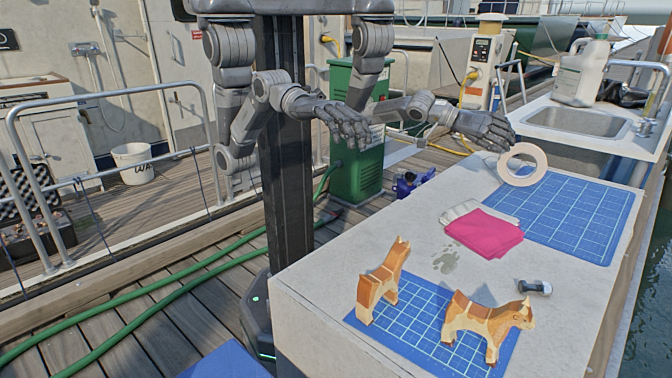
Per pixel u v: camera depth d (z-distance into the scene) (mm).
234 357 668
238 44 803
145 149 2951
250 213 2220
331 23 4410
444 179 1092
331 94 2335
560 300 640
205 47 818
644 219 2180
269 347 1238
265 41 1028
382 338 560
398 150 3575
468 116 951
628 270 1752
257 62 1105
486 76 3515
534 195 996
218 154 978
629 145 1138
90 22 2663
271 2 857
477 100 3652
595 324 592
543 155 984
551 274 703
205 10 764
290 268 725
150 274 1900
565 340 563
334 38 4526
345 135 630
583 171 1282
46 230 2034
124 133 3073
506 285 674
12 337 1475
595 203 957
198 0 814
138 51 2956
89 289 1643
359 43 1006
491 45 3391
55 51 2568
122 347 1492
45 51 2528
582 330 581
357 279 687
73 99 1739
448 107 965
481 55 3470
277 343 753
